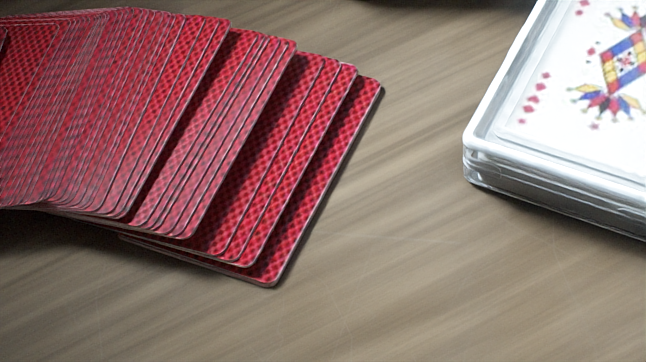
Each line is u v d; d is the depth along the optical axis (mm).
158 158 405
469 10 448
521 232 386
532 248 382
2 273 395
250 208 395
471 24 444
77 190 397
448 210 394
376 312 373
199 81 420
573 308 368
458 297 374
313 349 367
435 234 389
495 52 434
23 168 406
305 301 378
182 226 387
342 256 387
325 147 412
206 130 410
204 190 395
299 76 429
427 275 380
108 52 436
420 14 449
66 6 470
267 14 457
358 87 428
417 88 427
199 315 379
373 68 435
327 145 413
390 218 394
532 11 417
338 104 419
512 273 377
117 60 433
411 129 416
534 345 361
